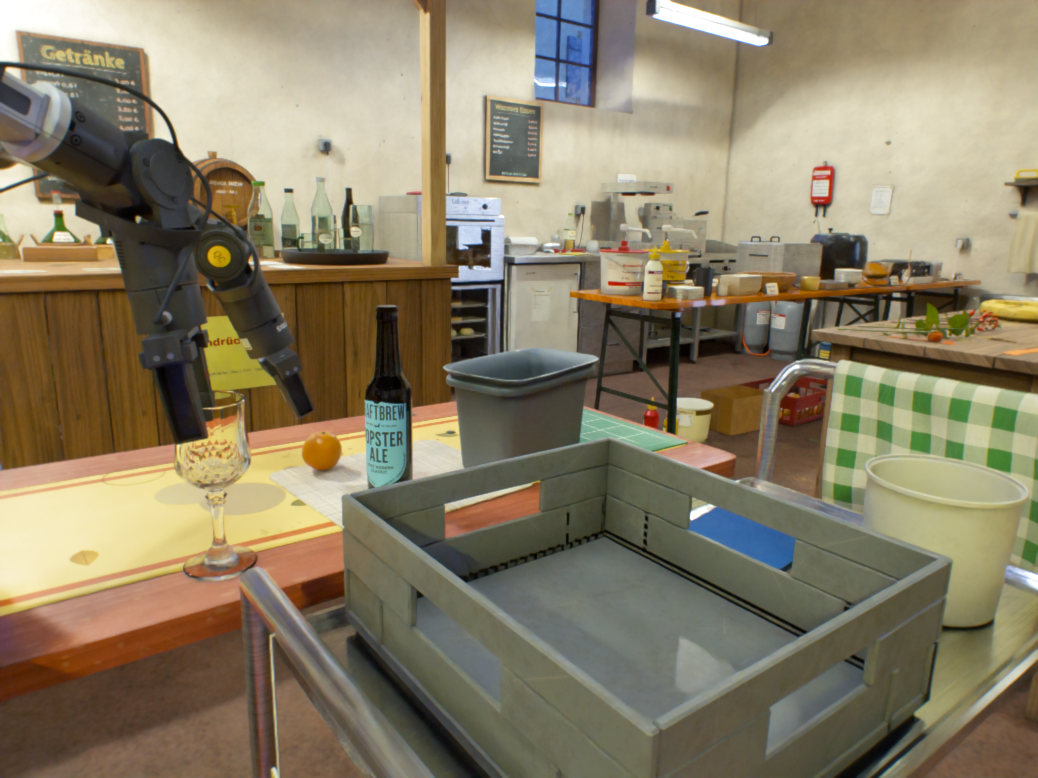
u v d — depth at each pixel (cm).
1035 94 465.0
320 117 429.3
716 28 499.1
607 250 335.0
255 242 256.5
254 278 81.3
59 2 344.9
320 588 67.4
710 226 659.3
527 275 463.3
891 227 547.7
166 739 153.3
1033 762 152.4
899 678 47.9
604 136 563.5
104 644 56.8
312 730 157.0
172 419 59.8
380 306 82.4
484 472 65.6
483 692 43.7
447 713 47.5
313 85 423.3
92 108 358.2
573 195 556.3
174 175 59.8
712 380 520.9
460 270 436.6
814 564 57.1
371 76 443.2
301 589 66.2
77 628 57.9
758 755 37.8
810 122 589.8
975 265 504.3
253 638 56.3
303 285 209.9
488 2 481.2
